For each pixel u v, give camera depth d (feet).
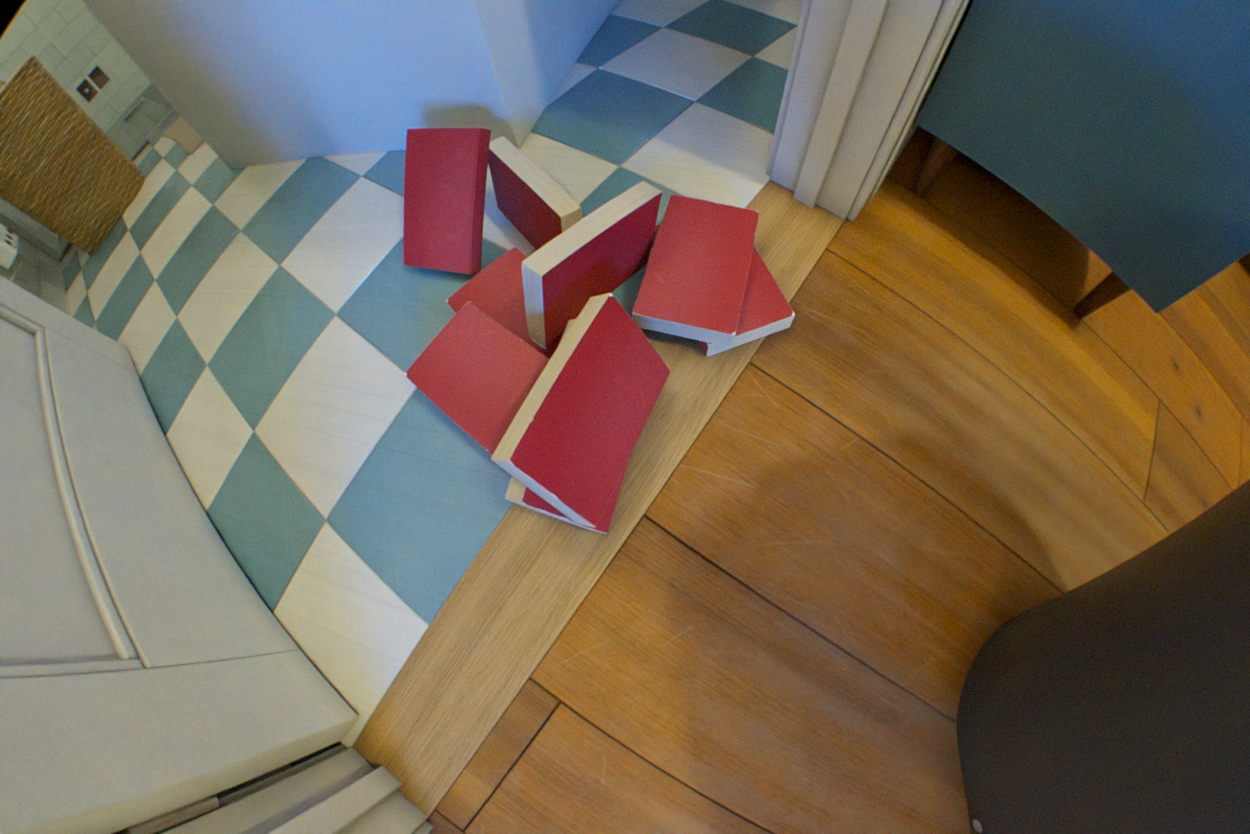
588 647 1.458
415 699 1.409
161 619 0.902
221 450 1.638
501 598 1.496
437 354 1.528
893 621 1.457
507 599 1.496
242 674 1.049
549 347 1.615
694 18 2.305
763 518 1.551
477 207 1.605
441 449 1.622
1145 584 0.649
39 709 0.358
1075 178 1.175
